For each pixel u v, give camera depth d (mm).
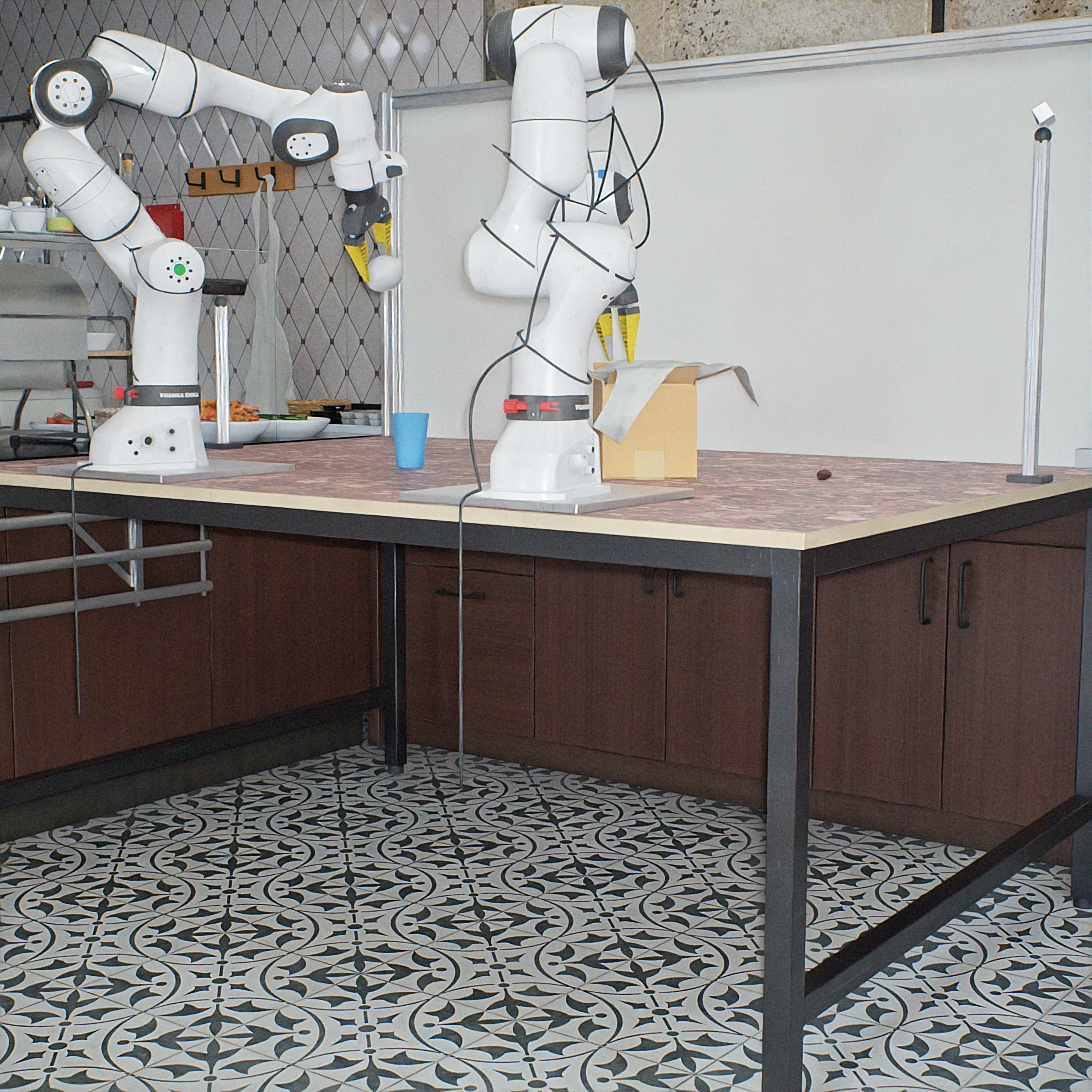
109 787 3819
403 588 4143
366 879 3369
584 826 3740
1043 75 3143
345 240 3027
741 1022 2668
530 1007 2726
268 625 4138
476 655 4250
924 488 2703
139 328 2886
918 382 3343
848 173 3385
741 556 2142
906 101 3301
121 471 2823
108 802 3820
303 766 4257
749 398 3564
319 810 3861
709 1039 2603
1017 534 3385
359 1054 2544
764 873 3414
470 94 3855
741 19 4090
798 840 2148
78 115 2732
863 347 3403
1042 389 3202
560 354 2421
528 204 2406
